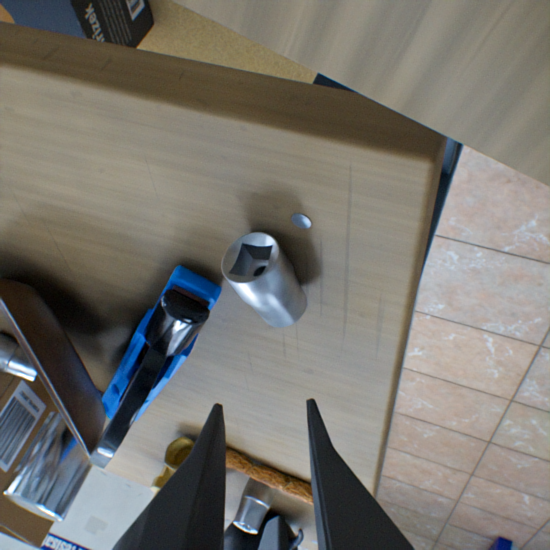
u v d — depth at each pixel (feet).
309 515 2.342
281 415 1.693
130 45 3.299
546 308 5.375
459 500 9.386
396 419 8.047
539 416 6.758
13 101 1.055
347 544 0.562
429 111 0.732
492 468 8.147
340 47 0.709
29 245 1.448
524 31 0.620
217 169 1.002
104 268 1.403
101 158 1.090
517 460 7.725
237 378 1.608
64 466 1.904
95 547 10.199
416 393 7.335
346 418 1.558
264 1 0.698
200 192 1.064
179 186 1.072
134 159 1.059
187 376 1.718
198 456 0.683
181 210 1.124
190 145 0.981
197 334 1.384
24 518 2.268
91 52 0.998
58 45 1.013
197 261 1.239
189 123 0.943
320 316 1.233
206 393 1.765
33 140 1.121
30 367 1.945
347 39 0.698
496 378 6.488
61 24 2.955
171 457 2.098
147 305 1.469
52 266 1.490
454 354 6.423
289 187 0.974
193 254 1.224
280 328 1.327
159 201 1.127
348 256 1.054
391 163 0.861
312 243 1.062
